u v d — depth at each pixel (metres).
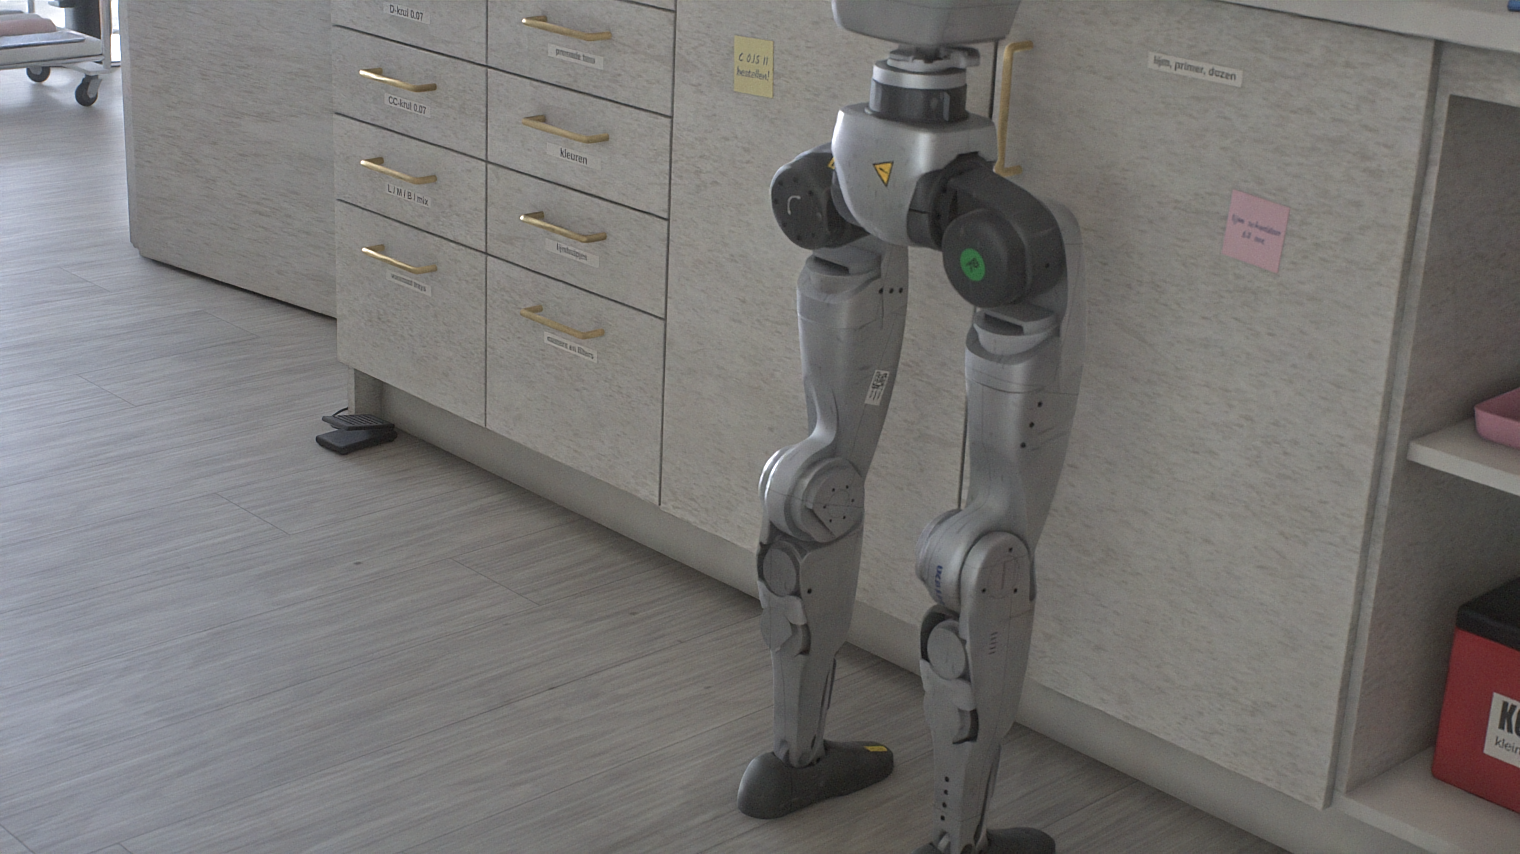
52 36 5.429
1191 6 2.141
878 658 2.740
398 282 3.219
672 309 2.789
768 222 2.631
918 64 2.026
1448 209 2.042
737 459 2.757
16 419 3.384
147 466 3.228
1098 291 2.293
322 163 3.832
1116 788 2.459
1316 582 2.171
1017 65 2.311
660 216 2.772
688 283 2.757
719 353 2.742
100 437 3.329
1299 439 2.152
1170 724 2.340
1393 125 2.011
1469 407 2.179
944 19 1.957
